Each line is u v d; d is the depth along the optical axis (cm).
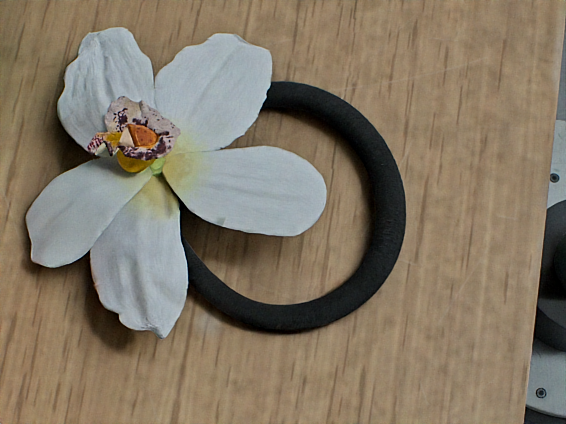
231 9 33.5
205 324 31.3
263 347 31.2
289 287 31.6
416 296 31.6
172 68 31.7
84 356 31.0
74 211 30.8
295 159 30.7
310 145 32.6
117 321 31.3
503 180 32.5
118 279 30.3
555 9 33.7
